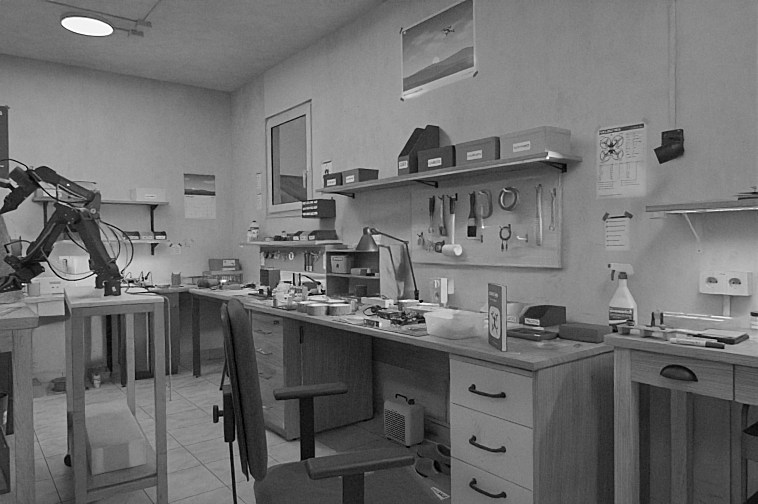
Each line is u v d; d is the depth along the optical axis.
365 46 3.499
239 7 3.379
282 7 3.386
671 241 2.012
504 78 2.612
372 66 3.445
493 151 2.396
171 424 3.282
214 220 5.175
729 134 1.852
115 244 4.638
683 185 1.974
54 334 4.362
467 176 2.774
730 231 1.856
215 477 2.529
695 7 1.929
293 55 4.256
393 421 2.917
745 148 1.815
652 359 1.604
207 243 5.135
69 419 2.657
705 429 1.933
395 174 3.285
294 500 1.341
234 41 3.946
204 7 3.372
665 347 1.552
